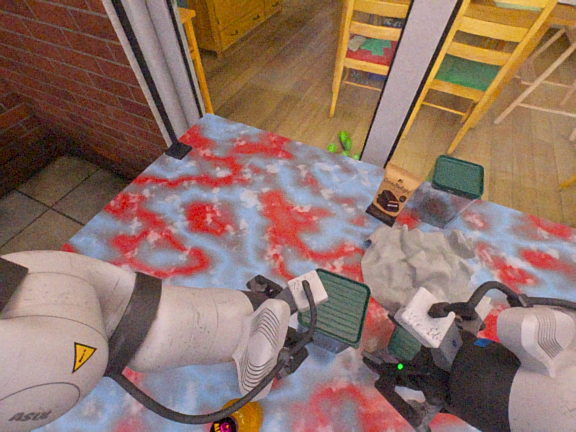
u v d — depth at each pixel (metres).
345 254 0.615
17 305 0.135
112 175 1.758
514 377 0.191
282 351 0.242
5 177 1.632
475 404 0.205
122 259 0.604
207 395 0.459
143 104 1.062
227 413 0.203
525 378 0.186
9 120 1.549
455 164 0.595
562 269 0.598
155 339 0.192
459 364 0.223
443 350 0.219
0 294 0.125
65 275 0.163
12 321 0.121
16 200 1.633
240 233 0.645
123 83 1.018
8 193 1.664
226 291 0.272
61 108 1.415
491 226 0.663
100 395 0.458
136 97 1.048
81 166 1.803
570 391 0.166
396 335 0.391
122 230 0.647
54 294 0.148
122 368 0.190
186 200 0.702
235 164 0.780
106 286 0.196
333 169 0.771
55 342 0.128
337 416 0.444
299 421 0.440
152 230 0.648
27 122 1.629
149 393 0.460
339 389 0.465
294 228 0.655
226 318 0.244
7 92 1.497
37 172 1.768
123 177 1.749
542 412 0.170
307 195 0.715
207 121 0.895
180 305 0.212
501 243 0.635
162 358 0.195
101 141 1.504
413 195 0.718
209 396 0.458
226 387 0.466
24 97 1.519
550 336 0.180
